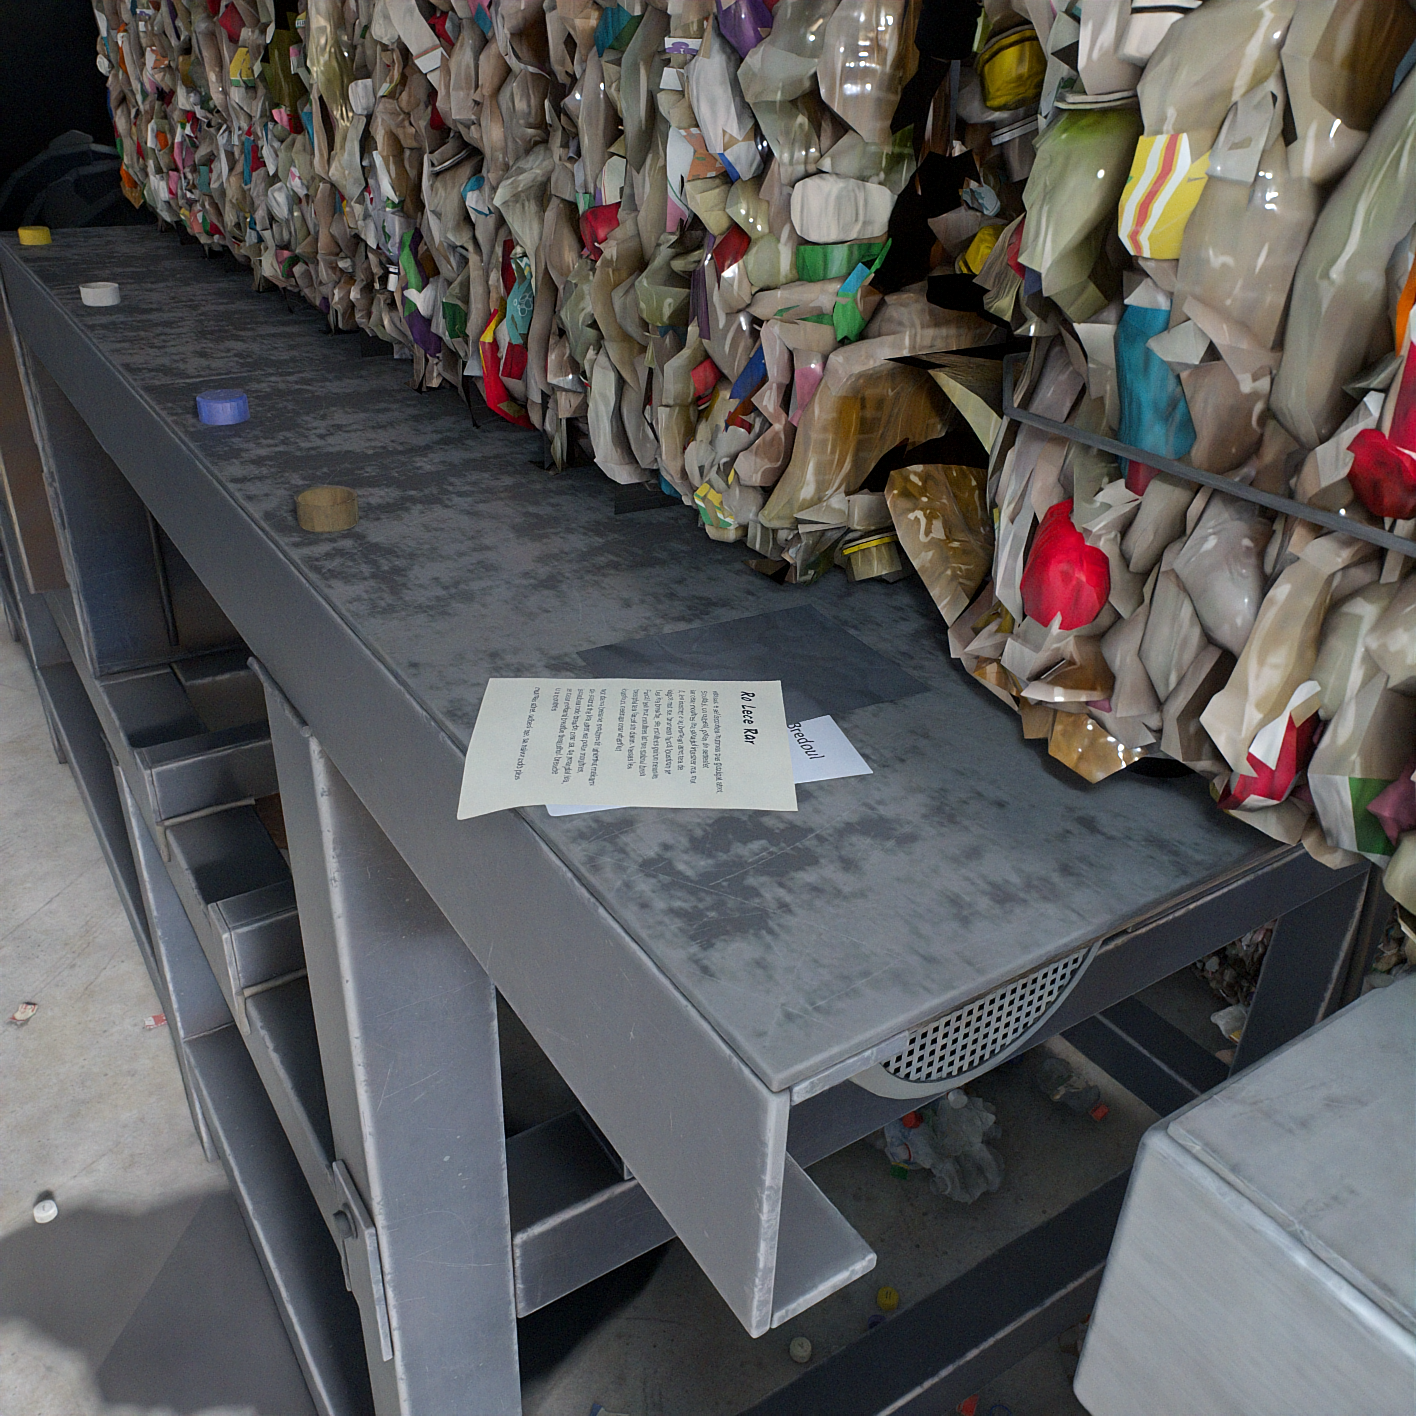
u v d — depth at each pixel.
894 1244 2.004
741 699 0.499
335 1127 0.914
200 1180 2.067
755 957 0.364
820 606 0.587
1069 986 0.917
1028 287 0.352
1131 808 0.441
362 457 0.760
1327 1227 0.257
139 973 2.504
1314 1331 0.255
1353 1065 0.299
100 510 1.641
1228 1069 1.984
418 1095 0.834
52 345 1.228
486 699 0.494
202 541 0.807
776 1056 0.329
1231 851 0.420
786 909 0.384
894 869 0.405
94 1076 2.260
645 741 0.468
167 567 1.720
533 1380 1.782
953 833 0.424
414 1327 0.931
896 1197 2.085
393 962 0.775
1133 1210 0.292
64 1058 2.296
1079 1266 1.656
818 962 0.363
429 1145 0.860
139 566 1.699
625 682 0.509
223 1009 1.981
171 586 1.734
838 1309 1.898
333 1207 1.016
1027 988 0.887
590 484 0.730
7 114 3.298
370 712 0.563
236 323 1.071
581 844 0.411
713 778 0.447
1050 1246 1.682
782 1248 0.392
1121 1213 0.298
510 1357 1.013
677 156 0.518
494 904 0.479
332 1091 0.888
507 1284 0.971
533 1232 0.967
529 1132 1.049
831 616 0.577
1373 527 0.274
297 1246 1.643
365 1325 1.022
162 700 1.677
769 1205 0.344
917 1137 2.135
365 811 0.718
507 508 0.690
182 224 1.382
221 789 1.444
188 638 1.778
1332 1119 0.283
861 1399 1.485
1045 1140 2.203
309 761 0.694
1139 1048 2.022
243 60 0.997
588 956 0.409
